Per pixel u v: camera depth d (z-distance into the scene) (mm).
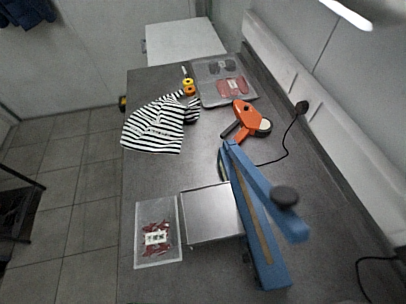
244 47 1035
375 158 425
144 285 498
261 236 472
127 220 596
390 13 155
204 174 672
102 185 1633
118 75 1944
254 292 478
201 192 545
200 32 1322
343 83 501
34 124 2098
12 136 2013
